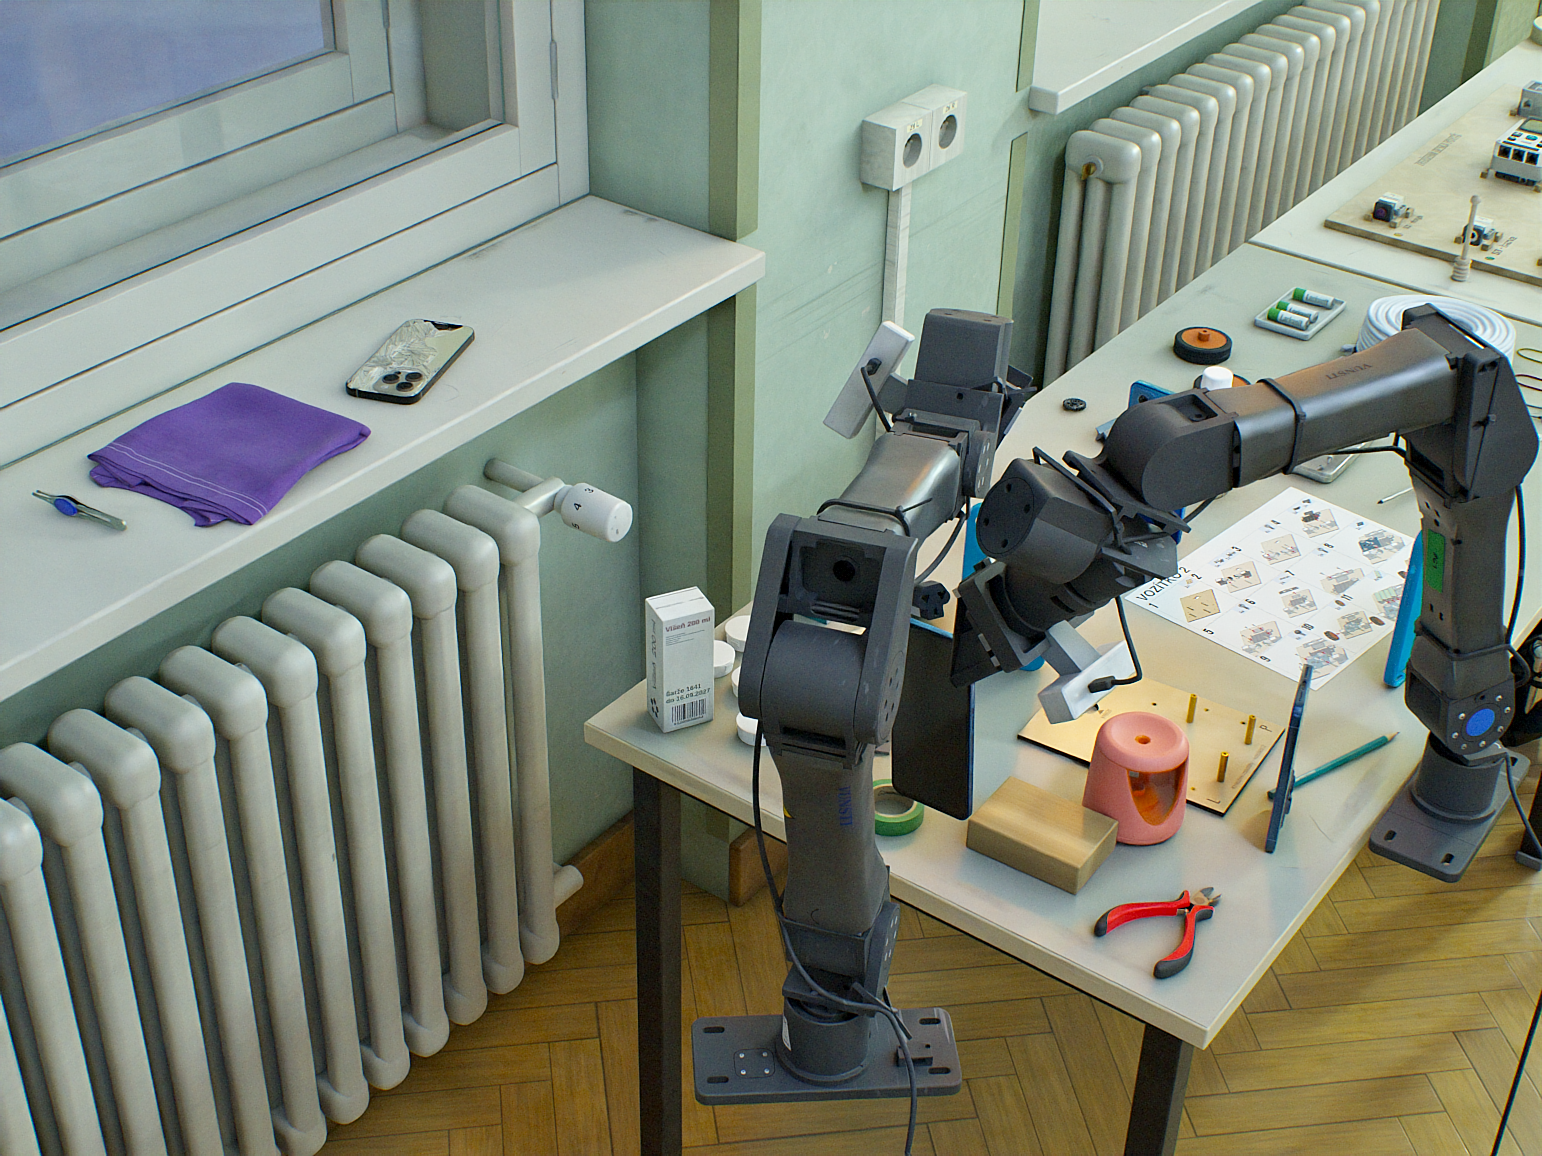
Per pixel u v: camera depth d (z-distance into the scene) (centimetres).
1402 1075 245.9
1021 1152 235.0
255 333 194.7
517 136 214.9
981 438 141.1
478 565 201.9
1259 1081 244.7
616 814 265.9
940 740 161.8
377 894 206.9
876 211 239.0
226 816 191.3
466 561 201.6
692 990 255.3
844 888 135.6
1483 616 158.6
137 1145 191.0
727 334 224.4
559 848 257.7
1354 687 188.0
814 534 122.7
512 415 191.1
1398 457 223.2
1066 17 280.9
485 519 206.8
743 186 215.2
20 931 170.0
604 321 201.8
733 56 207.2
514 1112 238.5
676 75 213.0
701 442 234.4
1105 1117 239.6
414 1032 223.4
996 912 162.2
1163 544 144.9
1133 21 280.0
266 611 193.2
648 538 247.0
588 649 247.6
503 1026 249.7
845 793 127.7
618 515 211.0
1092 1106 240.9
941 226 252.6
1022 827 166.1
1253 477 142.1
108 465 175.5
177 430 179.9
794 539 123.2
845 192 232.1
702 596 177.0
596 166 225.5
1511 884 274.6
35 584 161.8
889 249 243.2
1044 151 298.6
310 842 196.2
